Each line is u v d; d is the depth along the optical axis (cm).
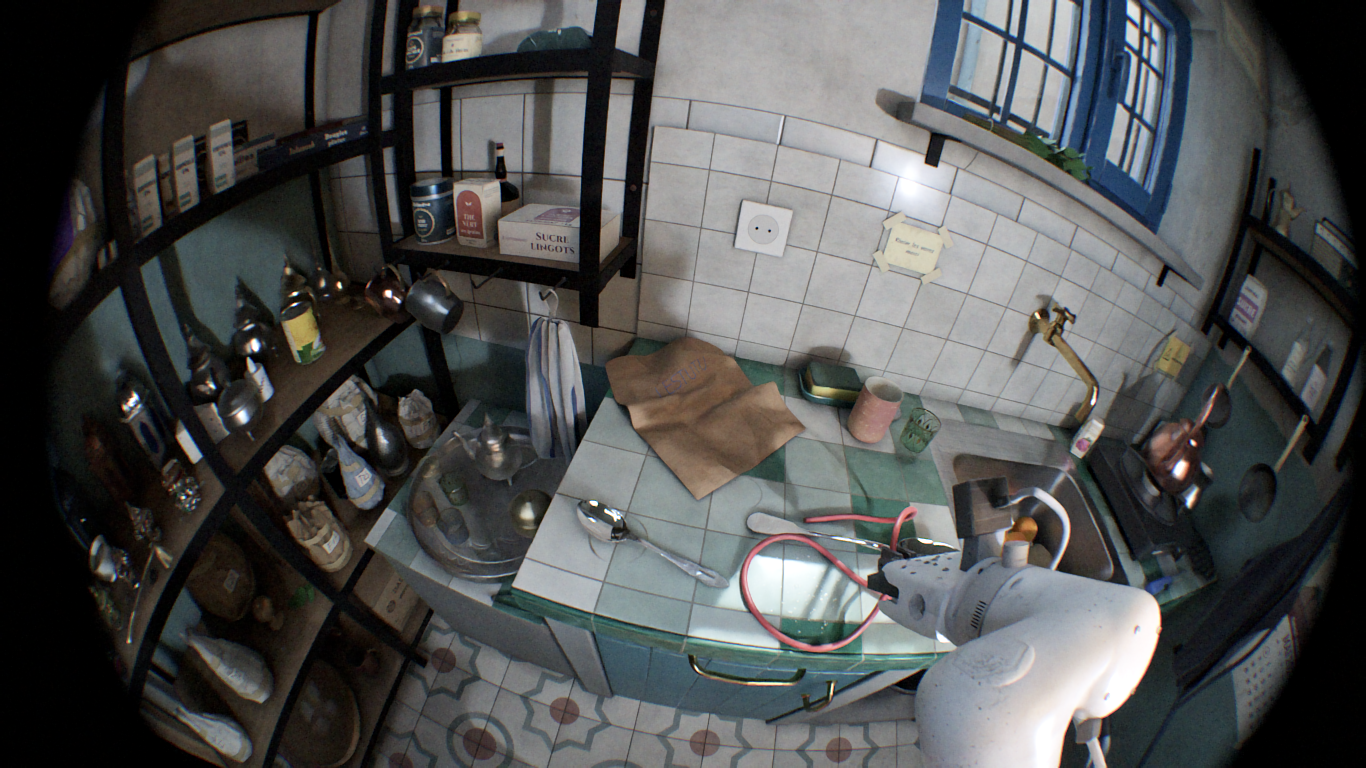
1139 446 73.9
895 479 58.4
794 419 64.3
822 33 46.4
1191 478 38.2
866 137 54.6
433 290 53.7
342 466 63.8
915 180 56.7
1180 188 42.4
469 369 95.3
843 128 54.5
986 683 10.1
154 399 25.2
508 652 89.9
